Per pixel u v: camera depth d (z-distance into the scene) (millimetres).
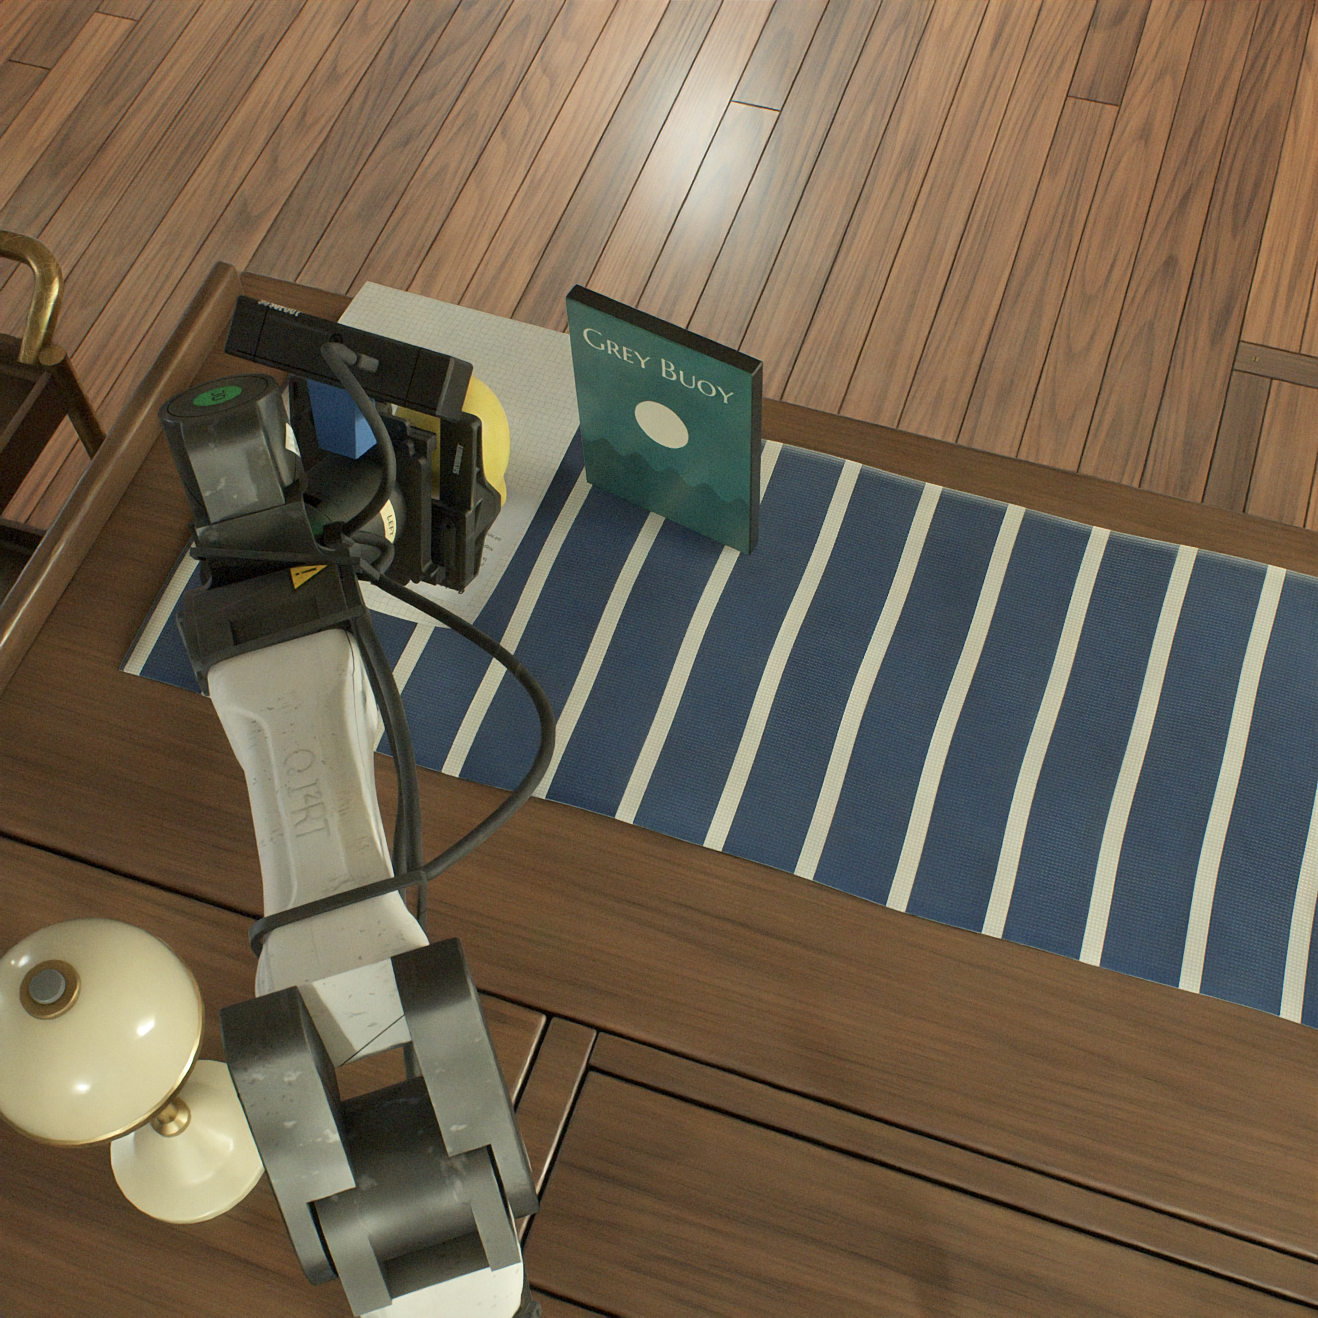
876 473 1236
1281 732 1119
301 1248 633
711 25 2818
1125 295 2493
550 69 2774
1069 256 2525
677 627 1178
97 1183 1001
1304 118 2652
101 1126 808
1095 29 2773
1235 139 2635
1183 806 1095
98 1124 806
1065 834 1088
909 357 2440
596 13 2839
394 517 894
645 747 1130
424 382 830
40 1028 788
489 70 2778
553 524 1226
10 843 1116
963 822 1094
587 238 2581
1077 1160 986
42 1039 787
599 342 1097
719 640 1171
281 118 2739
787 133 2679
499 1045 1034
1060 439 2356
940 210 2583
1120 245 2533
